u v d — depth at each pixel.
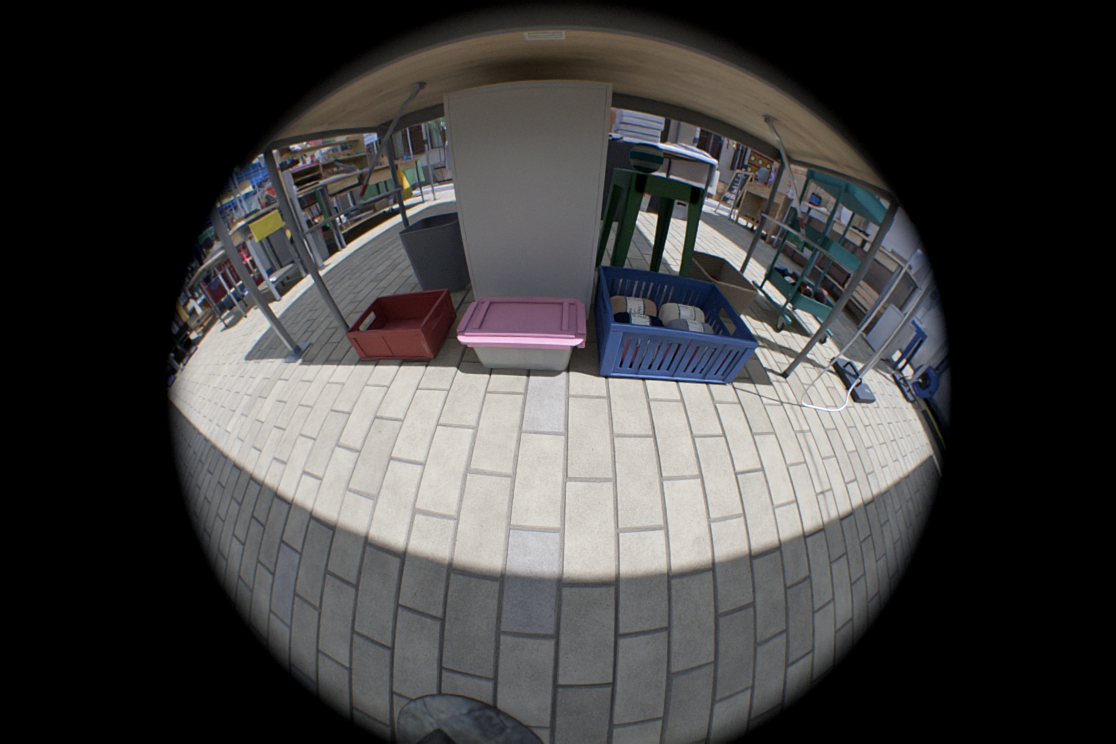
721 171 4.100
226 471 0.314
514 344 0.509
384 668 0.181
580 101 0.264
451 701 0.162
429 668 0.205
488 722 0.140
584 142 0.339
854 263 0.453
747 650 0.205
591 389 0.586
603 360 0.558
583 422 0.530
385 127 0.401
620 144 1.115
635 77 0.266
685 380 0.613
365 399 0.546
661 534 0.381
